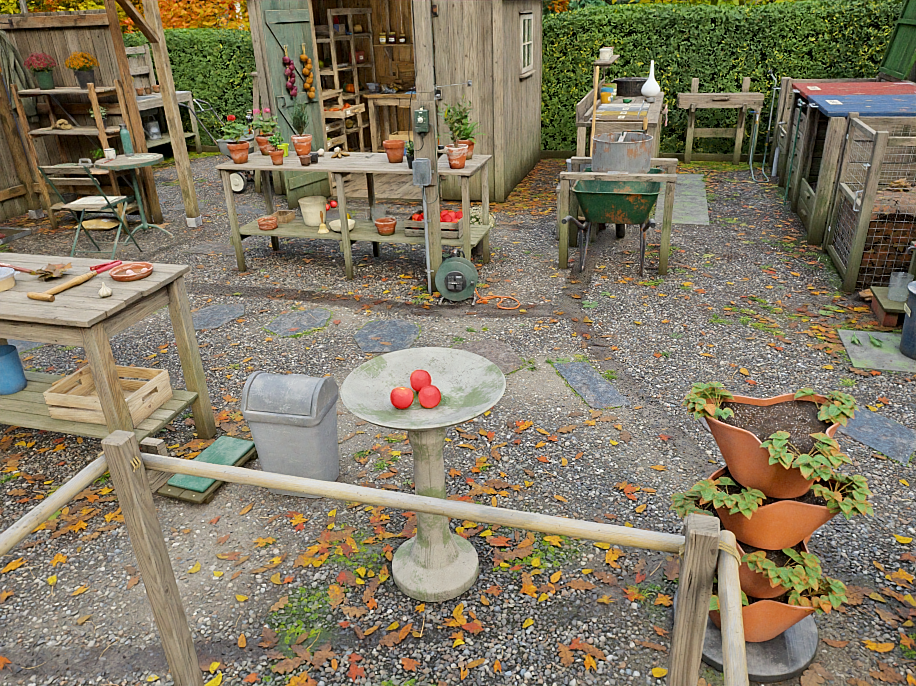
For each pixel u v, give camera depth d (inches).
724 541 35.46
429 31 164.75
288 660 83.41
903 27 275.34
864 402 131.84
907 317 145.21
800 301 176.18
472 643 84.91
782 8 302.89
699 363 148.20
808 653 80.20
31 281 112.57
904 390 135.07
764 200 263.86
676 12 312.45
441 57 257.04
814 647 80.92
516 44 273.04
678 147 333.73
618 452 119.95
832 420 72.87
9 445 128.25
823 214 210.09
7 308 102.03
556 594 91.78
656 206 260.84
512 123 278.71
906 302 160.80
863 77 304.14
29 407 120.43
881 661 80.51
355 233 202.12
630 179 187.62
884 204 169.89
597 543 99.58
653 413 130.68
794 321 165.40
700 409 74.52
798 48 304.81
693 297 181.20
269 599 92.64
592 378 143.36
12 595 95.07
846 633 84.42
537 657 83.04
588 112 237.42
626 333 162.99
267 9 244.82
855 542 98.15
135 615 90.96
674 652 37.57
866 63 299.66
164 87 237.97
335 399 109.79
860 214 171.43
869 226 174.16
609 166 191.93
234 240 207.53
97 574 98.06
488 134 264.21
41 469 121.56
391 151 190.41
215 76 385.95
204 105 395.20
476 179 272.89
